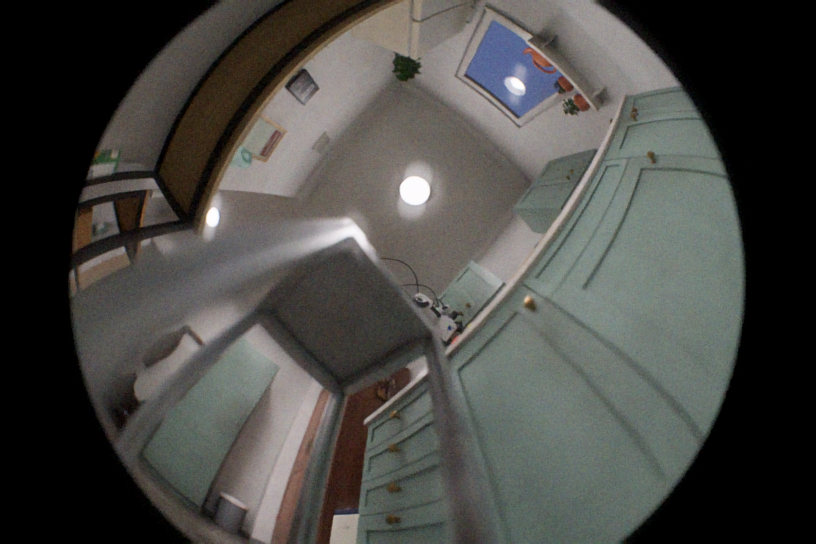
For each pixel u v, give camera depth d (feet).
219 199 7.056
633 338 0.663
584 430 0.640
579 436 0.640
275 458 4.229
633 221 0.954
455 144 6.948
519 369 1.367
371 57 3.548
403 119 6.599
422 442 1.607
